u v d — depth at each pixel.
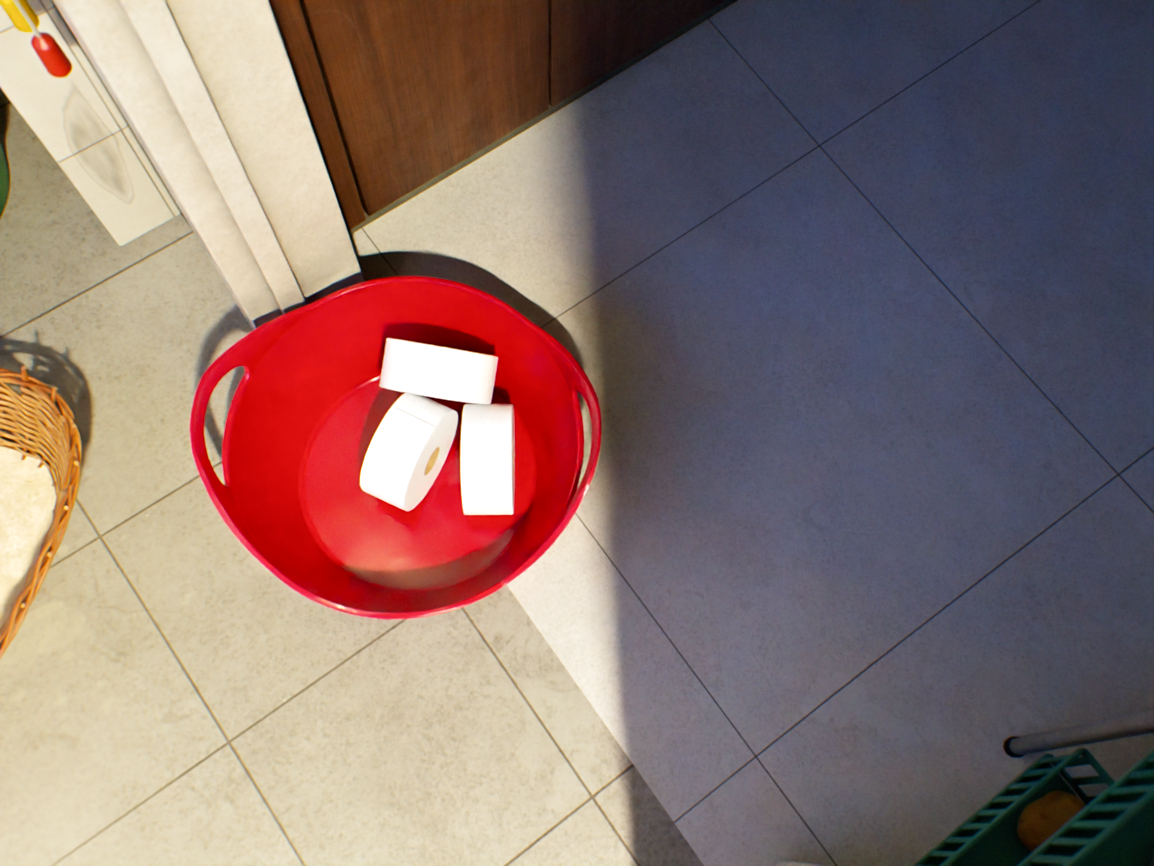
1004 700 1.402
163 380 1.483
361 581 1.396
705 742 1.368
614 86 1.660
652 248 1.579
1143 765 1.013
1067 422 1.523
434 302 1.409
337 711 1.361
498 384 1.478
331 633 1.389
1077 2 1.740
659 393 1.510
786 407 1.512
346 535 1.424
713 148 1.634
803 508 1.468
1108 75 1.701
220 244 1.222
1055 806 1.227
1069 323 1.570
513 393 1.467
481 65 1.366
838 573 1.442
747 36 1.697
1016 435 1.514
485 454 1.327
